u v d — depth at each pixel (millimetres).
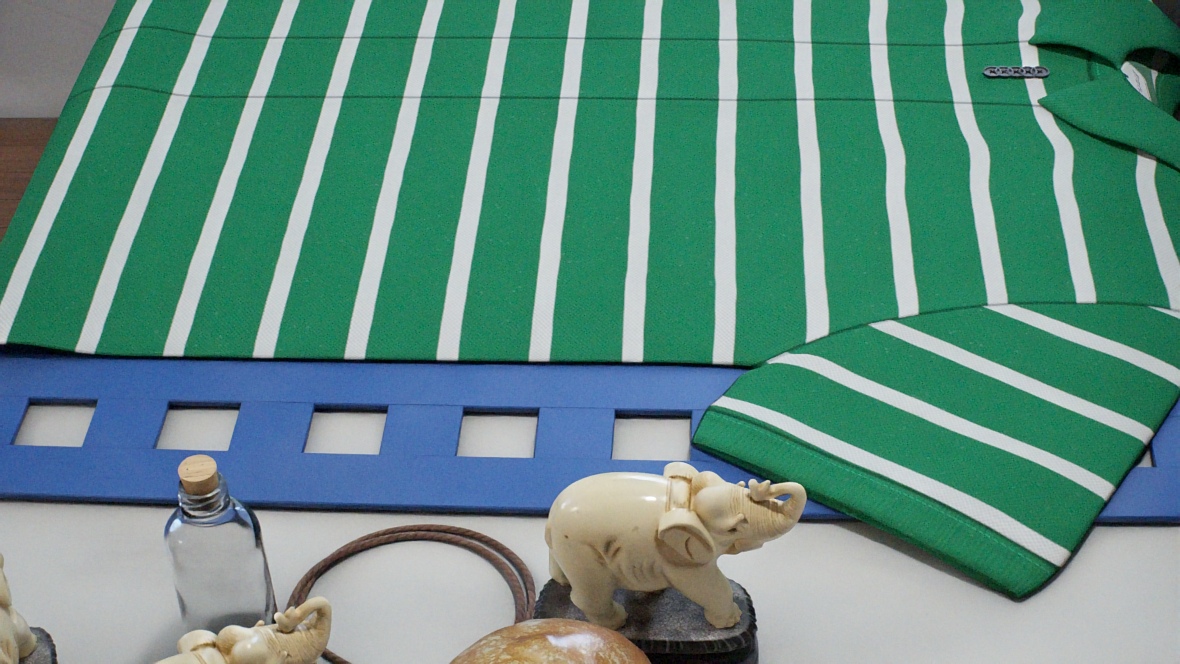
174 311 1005
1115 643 836
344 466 922
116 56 1179
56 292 1010
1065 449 912
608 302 1003
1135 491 898
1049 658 831
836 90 1145
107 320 1001
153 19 1209
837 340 976
